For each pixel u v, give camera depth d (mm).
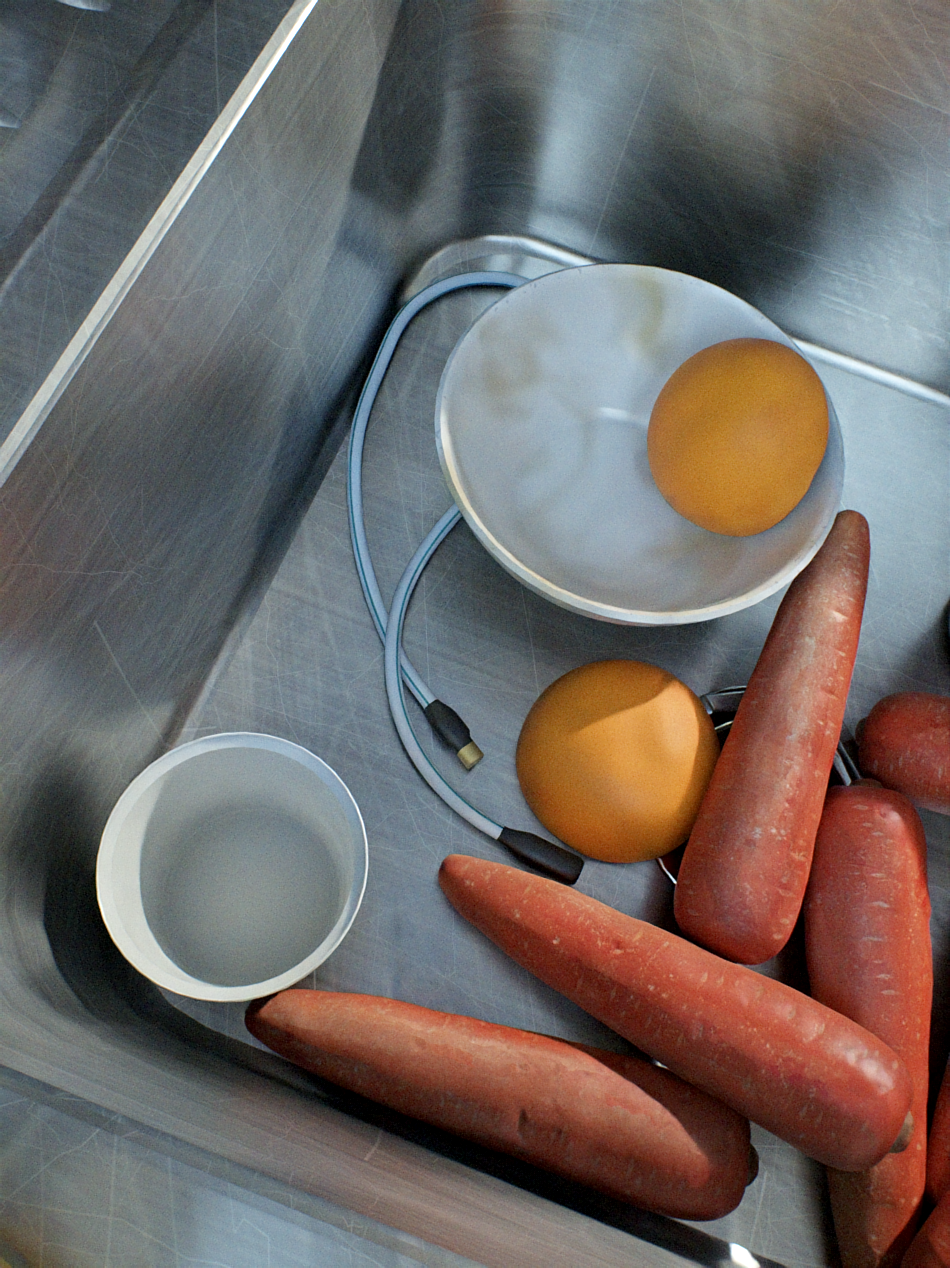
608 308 425
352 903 316
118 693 331
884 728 383
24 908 300
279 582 417
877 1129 307
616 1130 322
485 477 413
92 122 279
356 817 325
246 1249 184
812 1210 354
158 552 324
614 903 385
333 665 406
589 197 460
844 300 459
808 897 367
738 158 421
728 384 385
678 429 399
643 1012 331
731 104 404
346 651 409
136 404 280
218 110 277
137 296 262
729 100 403
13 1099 189
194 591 362
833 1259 350
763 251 453
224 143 277
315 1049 335
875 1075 311
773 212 436
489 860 386
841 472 389
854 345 477
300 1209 188
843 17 365
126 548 303
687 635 426
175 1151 190
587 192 458
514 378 424
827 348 482
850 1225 337
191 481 329
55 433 248
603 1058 336
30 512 250
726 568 410
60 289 252
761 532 411
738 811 354
